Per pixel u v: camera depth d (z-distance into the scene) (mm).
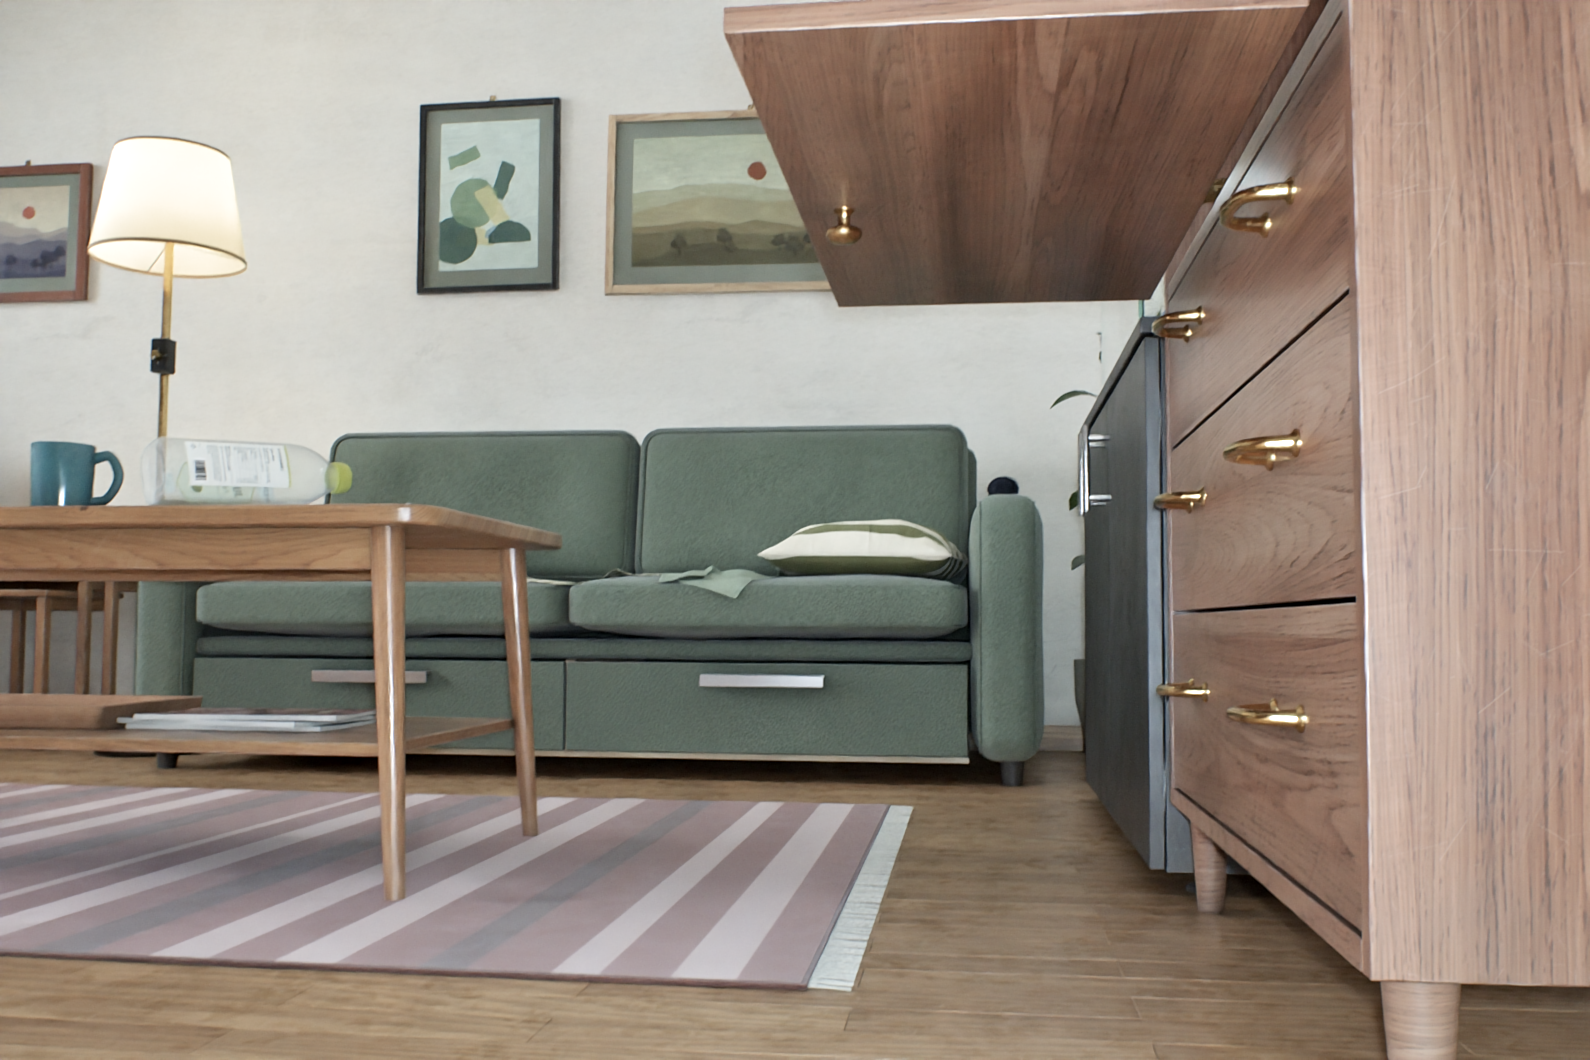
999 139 1140
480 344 4010
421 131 4050
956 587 2903
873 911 1609
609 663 2995
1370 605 840
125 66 4213
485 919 1531
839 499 3528
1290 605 1655
